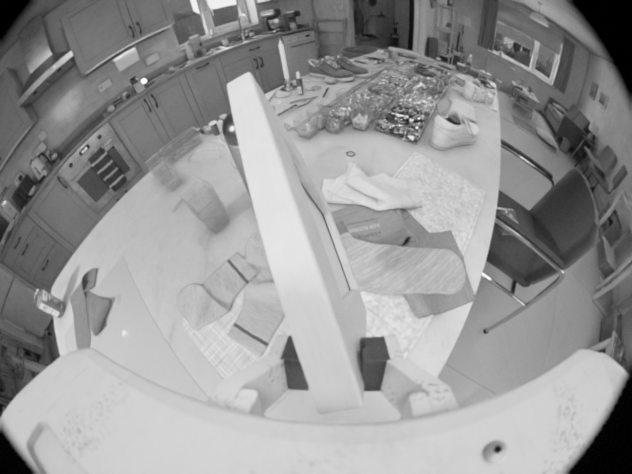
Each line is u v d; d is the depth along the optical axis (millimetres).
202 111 1829
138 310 380
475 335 850
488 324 859
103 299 393
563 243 391
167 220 513
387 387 63
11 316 613
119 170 1399
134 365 311
